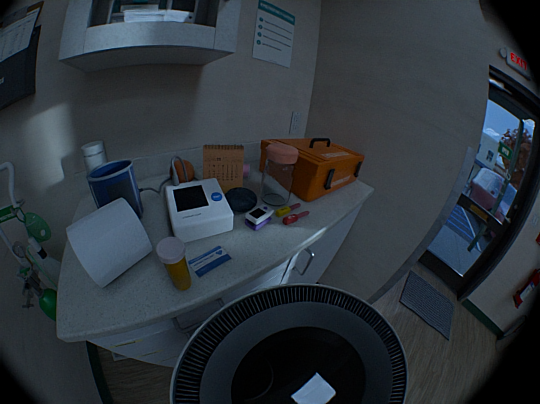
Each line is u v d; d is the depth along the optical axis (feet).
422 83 1.105
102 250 0.540
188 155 1.837
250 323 0.440
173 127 1.641
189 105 1.624
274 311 0.482
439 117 1.073
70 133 0.961
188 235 0.994
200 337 0.402
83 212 1.045
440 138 1.138
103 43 0.491
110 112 1.159
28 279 0.485
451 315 1.719
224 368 0.310
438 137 1.158
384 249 2.056
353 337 0.388
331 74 2.139
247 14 1.337
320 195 1.651
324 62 2.146
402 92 1.384
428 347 1.362
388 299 3.014
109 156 1.338
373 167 2.047
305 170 1.497
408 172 1.618
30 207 0.801
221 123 1.954
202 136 1.895
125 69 1.045
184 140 1.787
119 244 0.615
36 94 0.516
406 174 1.647
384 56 1.365
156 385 1.289
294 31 1.762
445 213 1.209
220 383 0.265
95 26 0.387
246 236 1.135
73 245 0.444
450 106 0.894
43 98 0.597
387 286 1.998
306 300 0.535
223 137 2.064
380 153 1.910
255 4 1.287
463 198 2.463
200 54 1.033
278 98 2.242
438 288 2.784
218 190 1.212
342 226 2.013
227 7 0.762
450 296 2.312
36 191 0.836
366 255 2.344
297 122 2.671
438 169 1.245
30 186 0.763
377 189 2.058
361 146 2.130
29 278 0.504
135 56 0.819
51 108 0.709
